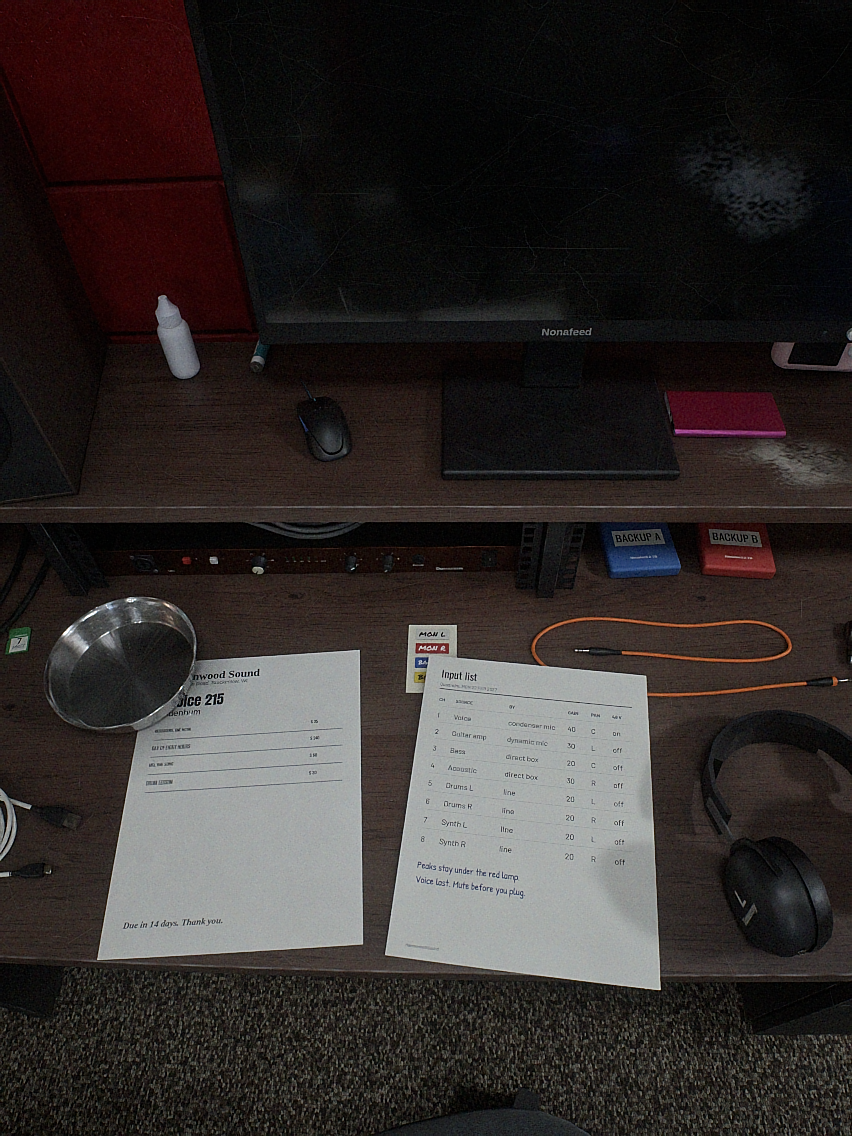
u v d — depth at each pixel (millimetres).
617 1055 1151
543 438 708
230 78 493
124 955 589
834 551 828
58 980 1221
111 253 906
